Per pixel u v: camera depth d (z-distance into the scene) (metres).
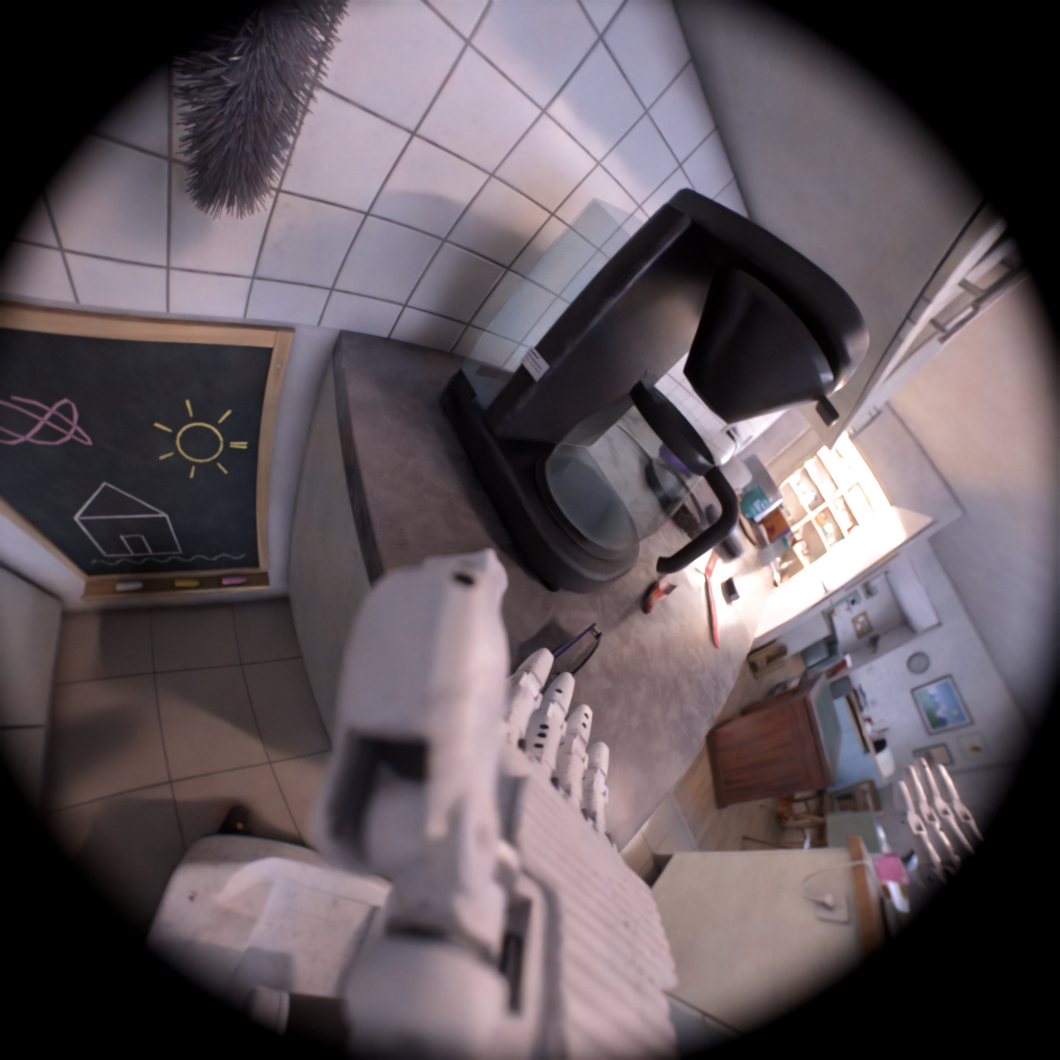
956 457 0.981
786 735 1.198
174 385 0.255
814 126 0.116
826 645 3.535
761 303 0.150
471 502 0.311
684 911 0.542
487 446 0.317
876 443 1.659
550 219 0.313
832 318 0.111
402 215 0.250
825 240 0.231
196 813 0.370
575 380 0.287
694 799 1.267
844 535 2.547
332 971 0.210
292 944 0.214
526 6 0.091
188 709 0.511
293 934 0.226
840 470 2.534
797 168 0.170
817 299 0.112
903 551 1.492
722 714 1.876
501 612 0.260
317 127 0.131
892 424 1.521
